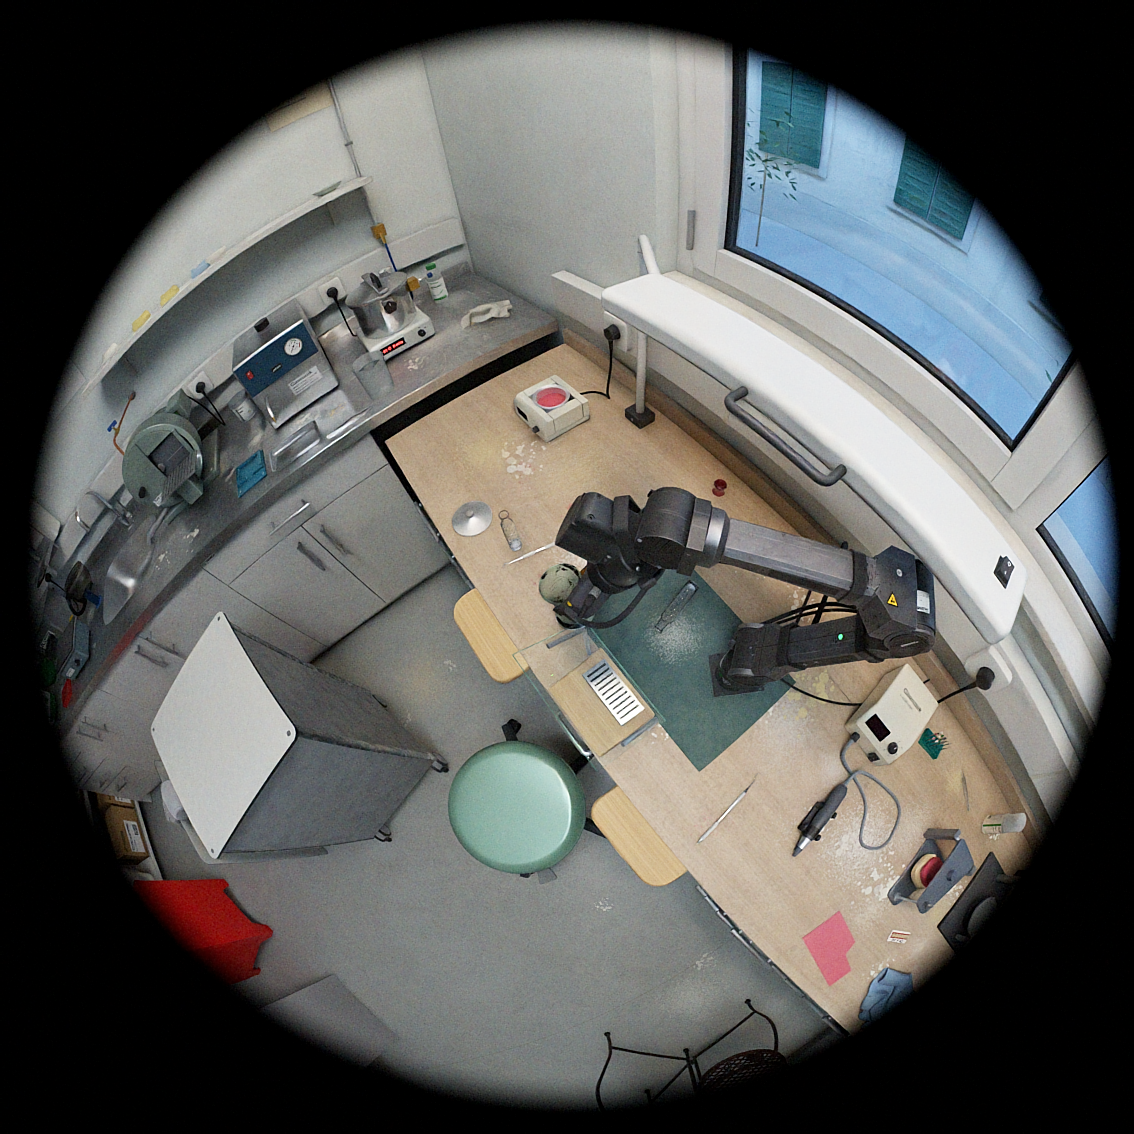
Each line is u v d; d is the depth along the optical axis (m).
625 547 0.411
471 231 1.190
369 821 1.151
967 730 0.572
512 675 0.755
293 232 0.851
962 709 0.575
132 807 1.150
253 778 0.625
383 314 1.002
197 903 0.836
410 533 1.452
